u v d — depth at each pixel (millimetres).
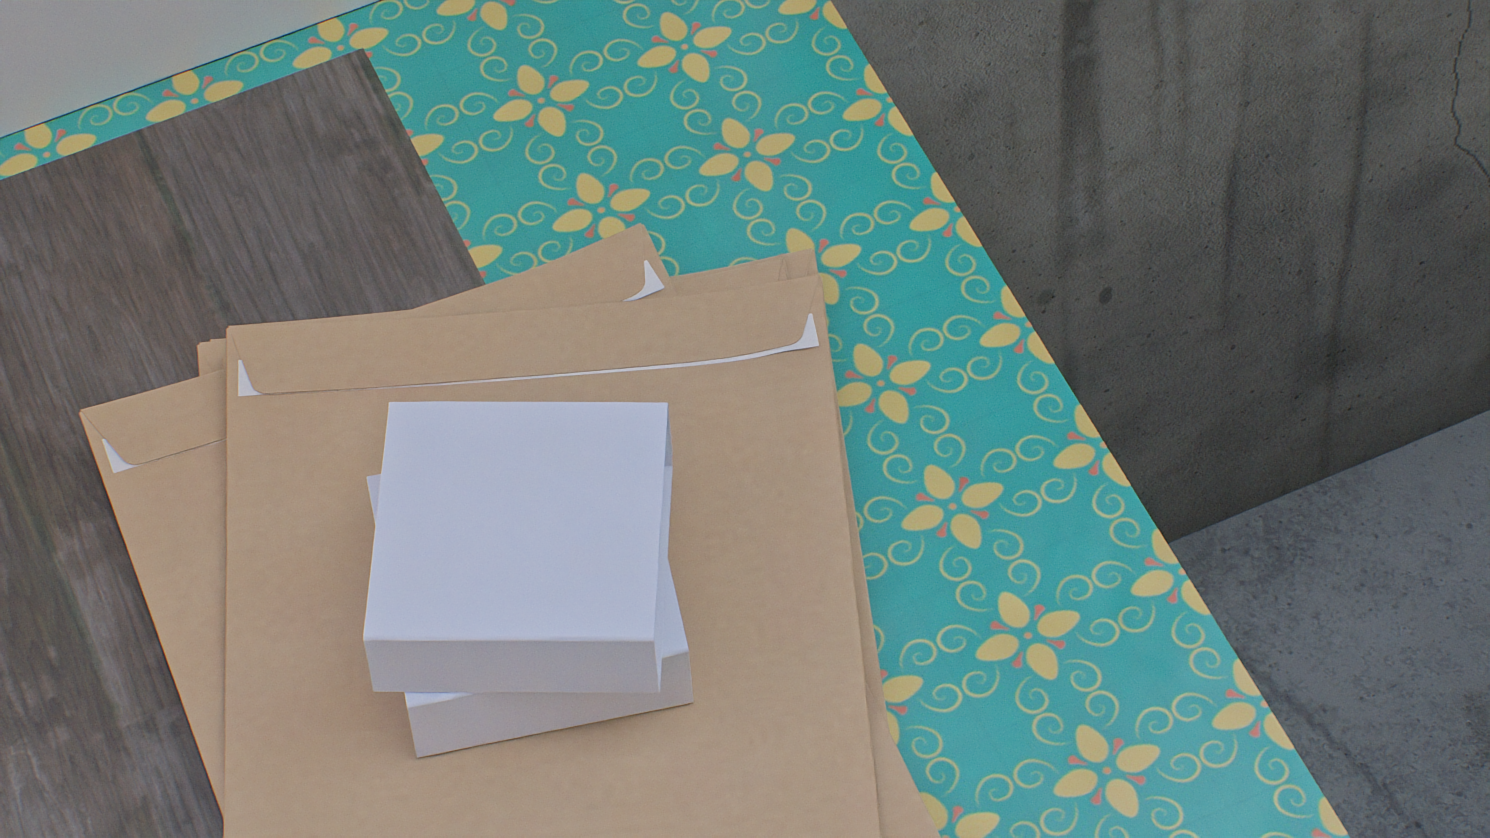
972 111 2069
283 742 1460
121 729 1489
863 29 1988
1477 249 2354
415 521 1434
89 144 1661
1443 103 2237
